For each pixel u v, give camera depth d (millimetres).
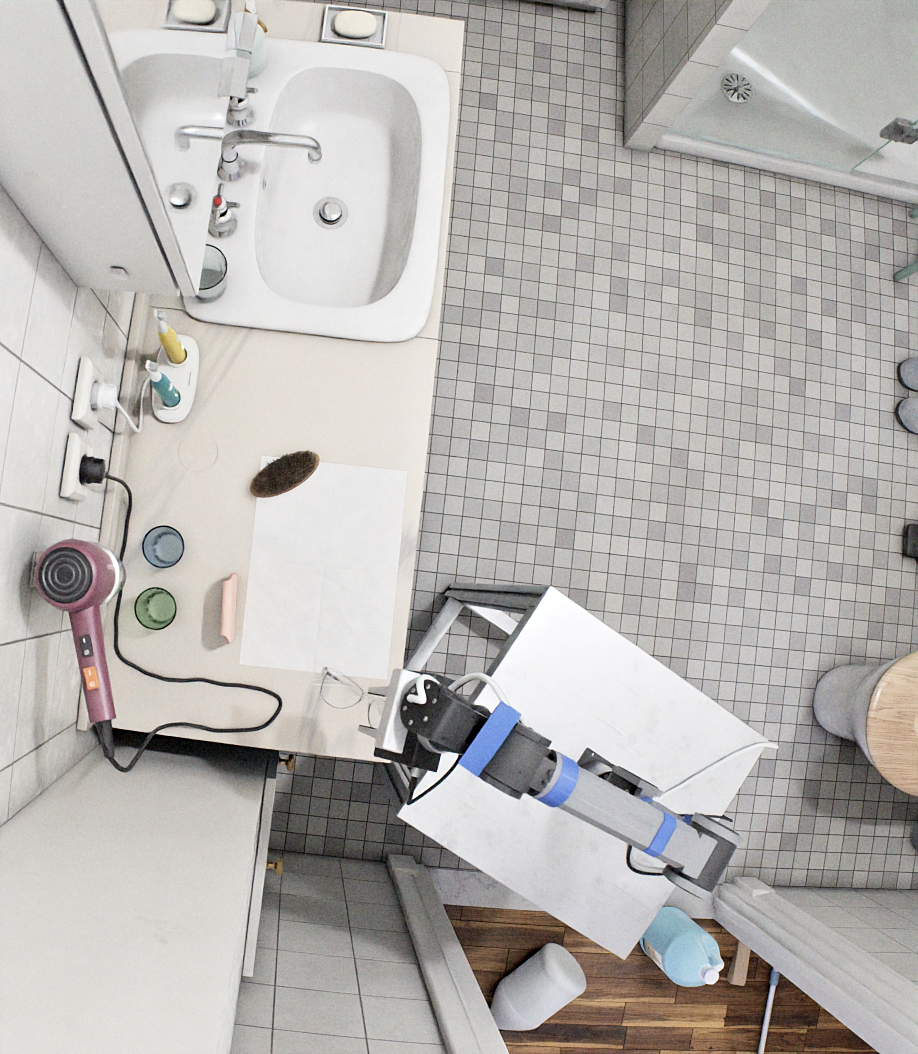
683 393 2236
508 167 2287
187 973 649
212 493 1354
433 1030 1277
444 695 861
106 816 1045
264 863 1368
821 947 1685
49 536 1035
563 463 2222
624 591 2196
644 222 2275
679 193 2282
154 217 777
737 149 2229
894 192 2241
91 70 544
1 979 588
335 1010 1319
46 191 734
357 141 1519
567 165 2288
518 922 2128
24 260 821
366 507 1351
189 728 1325
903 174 2249
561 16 2327
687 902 2129
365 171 1518
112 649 1335
